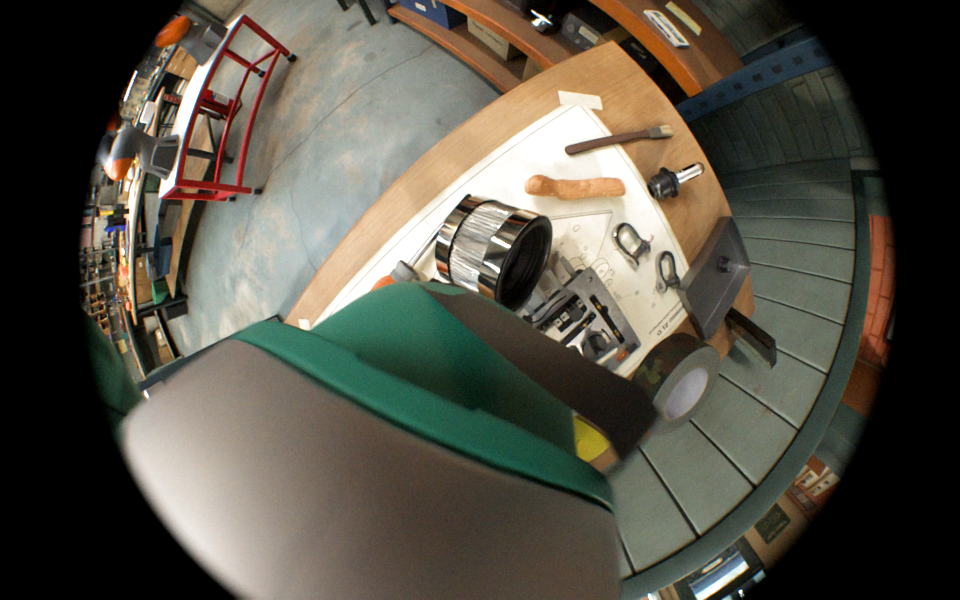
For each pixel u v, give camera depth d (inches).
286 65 31.57
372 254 8.47
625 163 8.04
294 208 39.18
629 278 8.81
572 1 16.29
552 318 7.85
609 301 7.92
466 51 30.18
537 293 7.96
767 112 9.42
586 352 8.06
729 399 8.16
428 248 8.47
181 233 29.85
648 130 7.53
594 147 7.74
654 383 8.02
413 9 26.39
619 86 7.42
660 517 5.77
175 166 11.74
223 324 43.20
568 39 18.98
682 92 20.69
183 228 29.69
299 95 34.29
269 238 39.92
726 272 8.28
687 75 8.75
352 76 34.61
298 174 37.98
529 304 8.88
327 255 41.07
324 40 31.24
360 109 36.36
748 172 18.39
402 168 38.92
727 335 9.61
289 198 38.74
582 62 7.23
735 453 5.28
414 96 36.45
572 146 7.69
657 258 8.43
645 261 8.71
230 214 38.15
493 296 5.41
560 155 8.00
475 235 5.52
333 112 36.03
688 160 7.97
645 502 7.35
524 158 8.01
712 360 7.56
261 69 30.30
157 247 25.11
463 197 8.21
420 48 34.17
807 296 5.60
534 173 8.11
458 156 7.97
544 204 8.30
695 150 7.87
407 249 8.46
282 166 37.35
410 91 36.20
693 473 6.63
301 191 38.66
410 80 35.71
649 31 7.97
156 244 24.18
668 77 19.48
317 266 41.36
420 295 2.14
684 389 9.15
